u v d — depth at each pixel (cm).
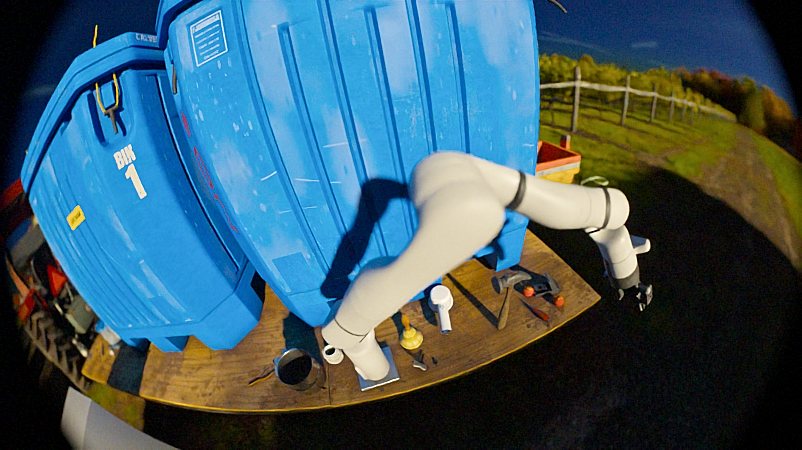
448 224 20.8
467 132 58.2
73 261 28.8
